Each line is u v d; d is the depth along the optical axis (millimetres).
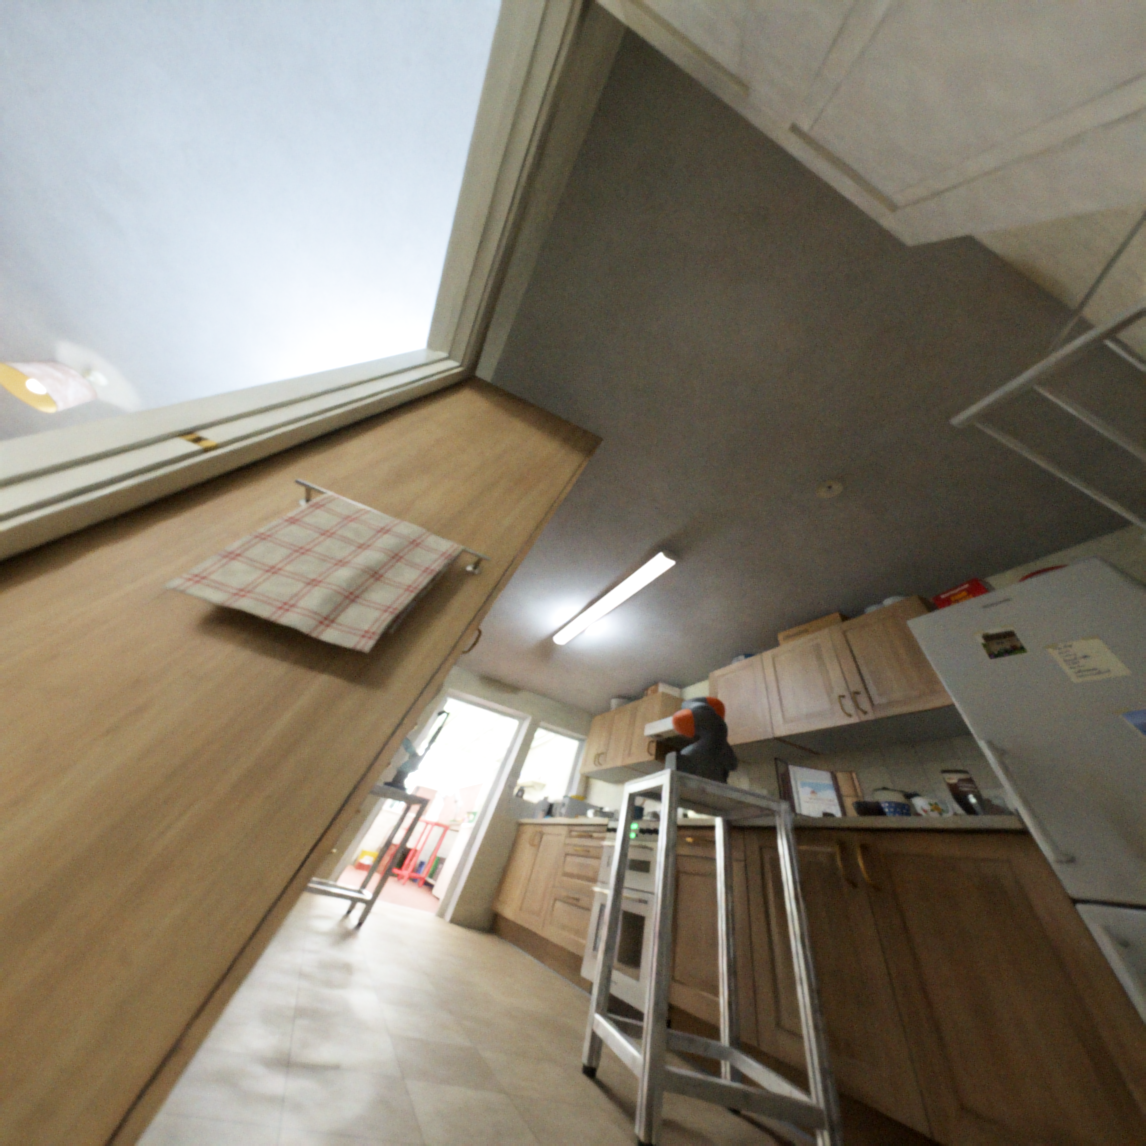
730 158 1088
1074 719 1021
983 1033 886
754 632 2775
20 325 2009
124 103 1257
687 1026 1461
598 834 2515
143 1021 325
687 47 703
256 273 1578
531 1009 1511
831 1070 954
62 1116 287
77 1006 318
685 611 2748
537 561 2650
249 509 700
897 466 1657
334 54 1087
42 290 1830
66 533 535
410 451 1015
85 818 385
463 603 752
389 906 2977
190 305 1740
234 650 538
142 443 608
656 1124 834
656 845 1996
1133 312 493
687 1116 1011
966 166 563
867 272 1211
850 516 1890
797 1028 1158
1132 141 369
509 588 2973
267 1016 963
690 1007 1432
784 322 1351
